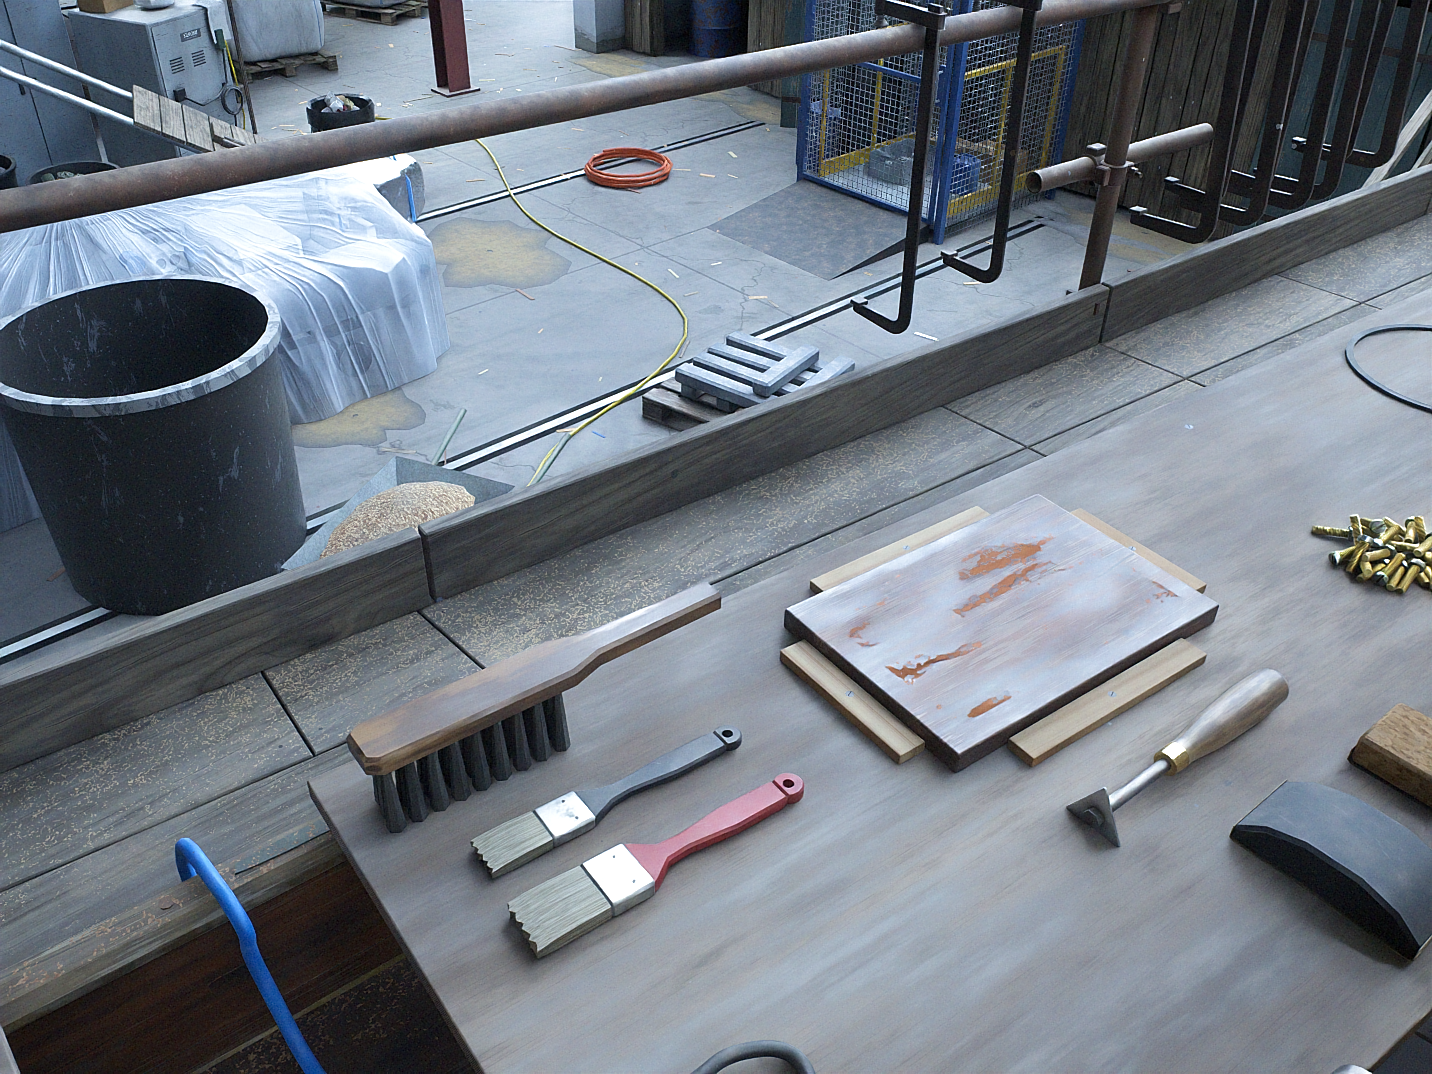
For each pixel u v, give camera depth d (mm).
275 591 1984
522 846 821
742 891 809
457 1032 727
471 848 835
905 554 1078
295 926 906
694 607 935
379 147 1716
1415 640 1024
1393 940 777
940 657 968
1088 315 2956
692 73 1965
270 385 5619
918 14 2197
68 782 1845
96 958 814
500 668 874
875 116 10296
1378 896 776
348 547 5088
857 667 958
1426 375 1400
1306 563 1109
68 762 1877
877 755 910
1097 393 2848
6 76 7818
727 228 9585
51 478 5337
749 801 858
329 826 864
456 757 847
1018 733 916
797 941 779
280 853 882
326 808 862
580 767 896
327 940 930
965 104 10738
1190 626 1014
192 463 5363
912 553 1079
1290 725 941
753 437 2471
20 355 5692
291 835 895
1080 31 9442
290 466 5948
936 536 1117
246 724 1948
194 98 9628
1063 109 9798
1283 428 1300
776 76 2062
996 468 2584
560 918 773
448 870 820
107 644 1865
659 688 965
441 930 782
